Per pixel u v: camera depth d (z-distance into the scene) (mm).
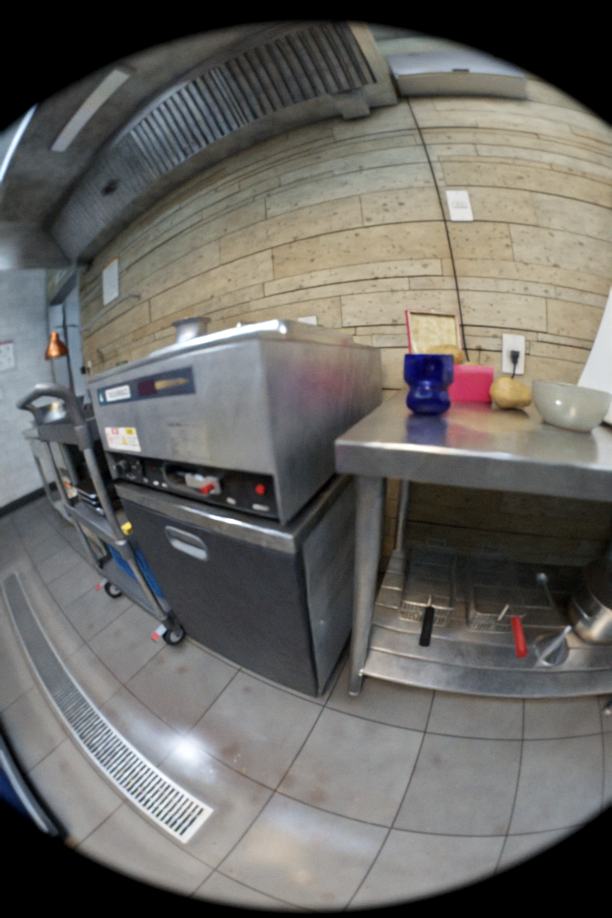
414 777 345
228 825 231
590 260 380
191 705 575
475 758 347
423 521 962
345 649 784
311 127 493
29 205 581
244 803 300
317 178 610
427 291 668
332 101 350
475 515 864
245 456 307
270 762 424
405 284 685
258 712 574
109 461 494
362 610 439
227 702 600
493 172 384
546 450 236
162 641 799
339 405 460
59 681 524
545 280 488
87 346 1532
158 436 369
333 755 442
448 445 269
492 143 316
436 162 442
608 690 255
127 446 423
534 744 312
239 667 726
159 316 1129
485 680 442
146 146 528
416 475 281
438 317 618
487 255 541
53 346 1162
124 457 477
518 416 399
